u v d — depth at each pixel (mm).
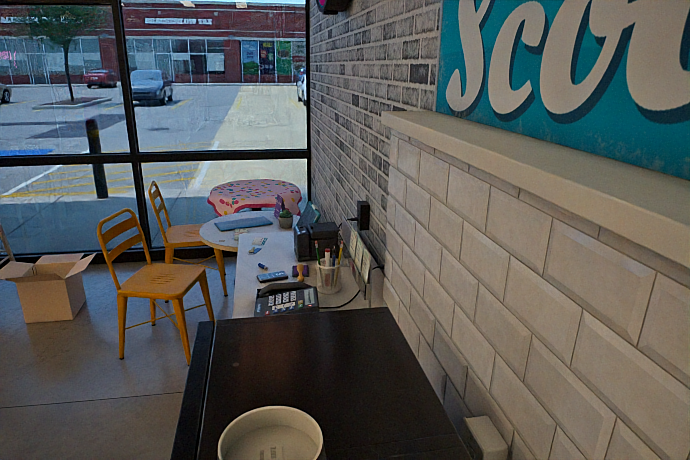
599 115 604
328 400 640
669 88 495
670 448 380
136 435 2117
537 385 575
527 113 769
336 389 662
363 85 1942
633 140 550
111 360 2656
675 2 479
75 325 3002
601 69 595
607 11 577
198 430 587
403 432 585
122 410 2270
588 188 441
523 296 599
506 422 659
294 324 827
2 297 3335
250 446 280
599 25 593
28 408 2258
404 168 1066
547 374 553
